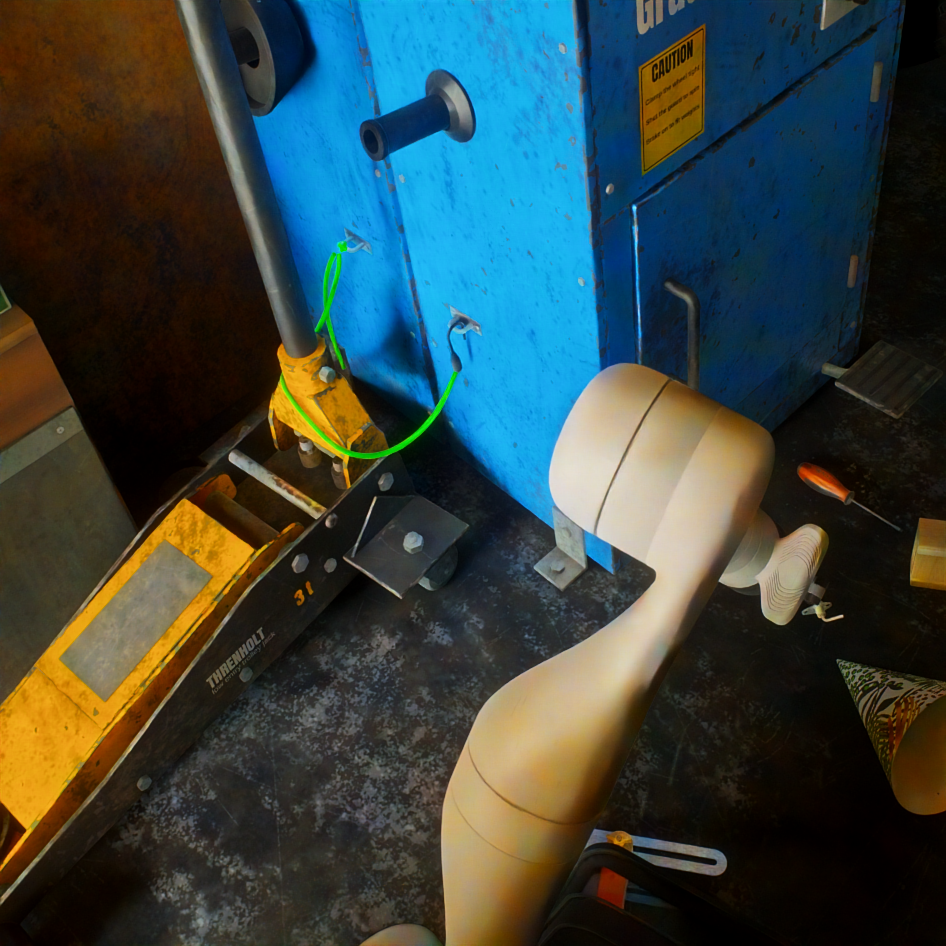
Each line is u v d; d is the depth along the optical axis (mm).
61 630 1342
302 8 1172
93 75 1294
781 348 1351
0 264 1321
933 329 1571
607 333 1092
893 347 1421
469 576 1394
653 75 960
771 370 1359
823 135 1190
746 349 1291
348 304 1500
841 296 1398
